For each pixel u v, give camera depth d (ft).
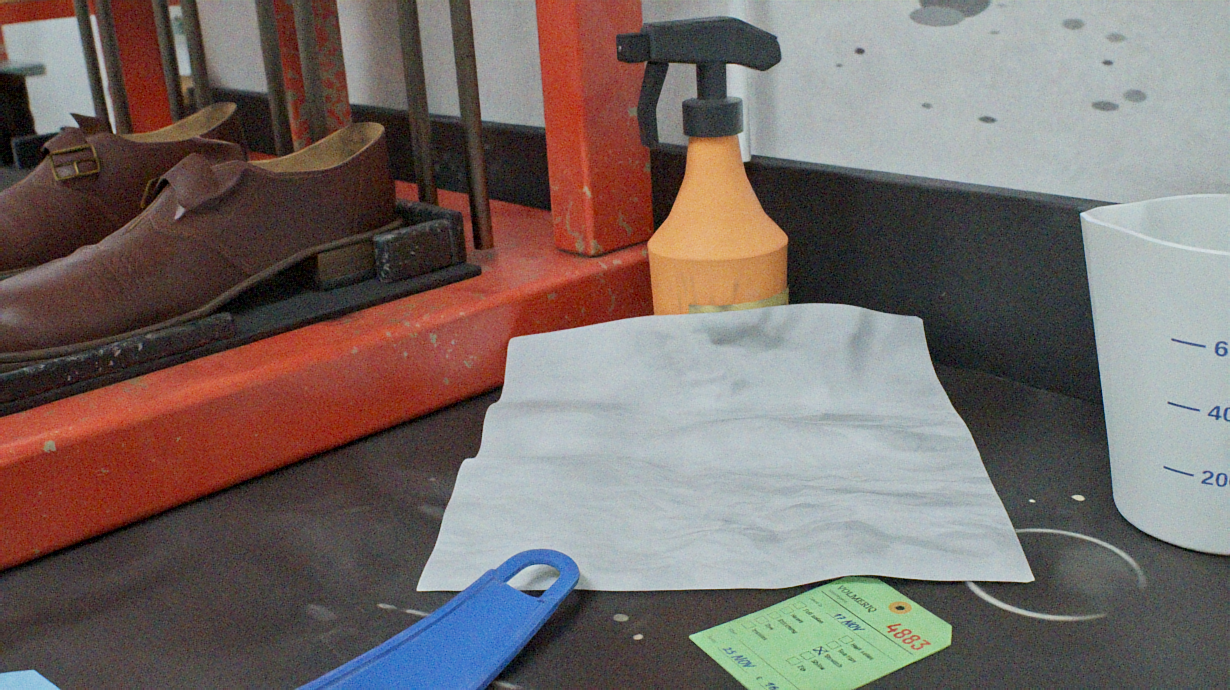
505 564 1.654
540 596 1.687
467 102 2.523
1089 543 1.728
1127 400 1.710
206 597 1.734
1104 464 1.960
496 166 3.328
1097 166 2.139
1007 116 2.242
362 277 2.445
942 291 2.368
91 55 4.038
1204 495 1.640
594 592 1.688
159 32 3.546
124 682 1.543
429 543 1.850
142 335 2.055
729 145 2.228
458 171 3.468
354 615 1.667
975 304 2.321
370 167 2.424
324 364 2.132
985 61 2.244
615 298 2.589
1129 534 1.744
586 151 2.503
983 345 2.332
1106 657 1.469
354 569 1.788
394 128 3.654
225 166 2.243
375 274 2.466
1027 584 1.637
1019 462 1.987
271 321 2.238
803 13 2.520
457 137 3.426
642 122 2.190
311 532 1.906
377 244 2.398
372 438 2.243
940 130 2.356
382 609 1.678
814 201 2.543
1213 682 1.407
